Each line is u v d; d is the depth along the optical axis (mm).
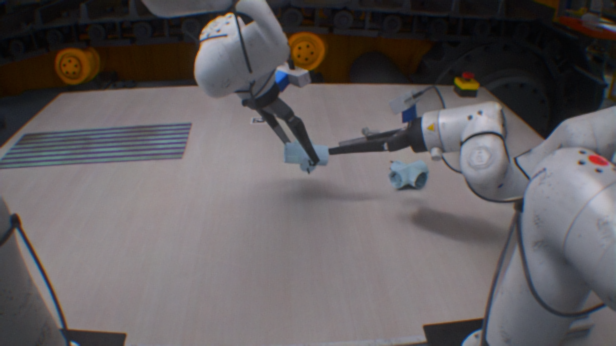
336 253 741
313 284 675
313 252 742
